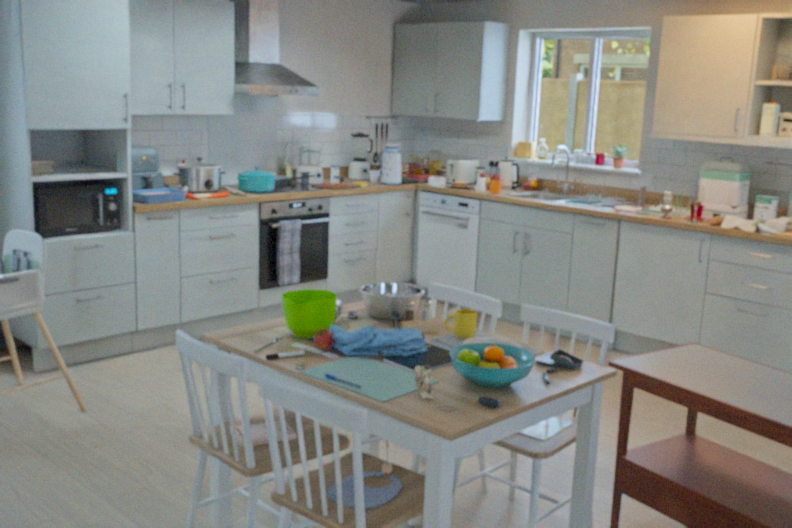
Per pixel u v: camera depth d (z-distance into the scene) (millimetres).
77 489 3518
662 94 5521
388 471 2734
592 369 2896
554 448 2977
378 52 7031
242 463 2766
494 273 6301
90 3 4663
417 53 6935
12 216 4813
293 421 3123
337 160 6912
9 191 4800
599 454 4057
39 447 3897
